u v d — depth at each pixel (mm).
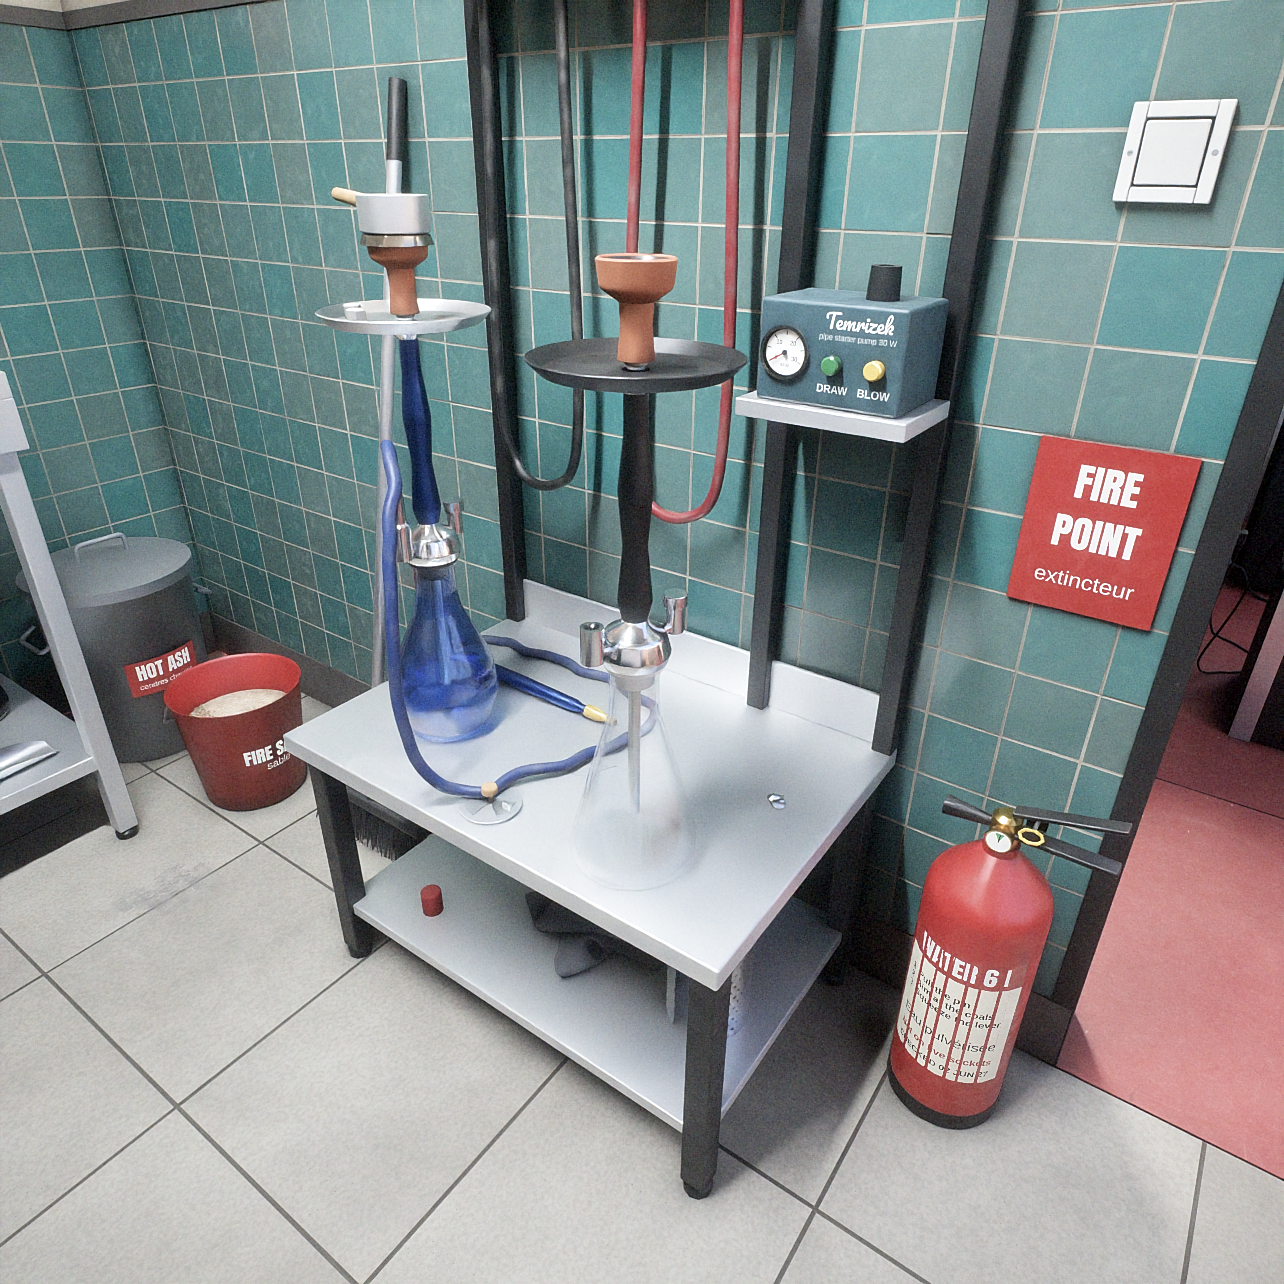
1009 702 1150
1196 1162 1198
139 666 1873
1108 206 888
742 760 1240
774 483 1192
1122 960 1505
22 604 2006
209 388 1971
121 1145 1203
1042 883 1097
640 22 1028
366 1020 1384
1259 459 892
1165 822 1830
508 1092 1277
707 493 1301
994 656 1138
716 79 1066
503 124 1265
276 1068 1308
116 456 2083
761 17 1010
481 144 1260
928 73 935
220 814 1821
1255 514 2876
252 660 1913
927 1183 1169
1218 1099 1279
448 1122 1236
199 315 1887
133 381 2067
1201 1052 1348
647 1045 1211
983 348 1006
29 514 1447
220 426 2004
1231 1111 1263
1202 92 814
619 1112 1252
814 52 962
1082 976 1238
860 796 1176
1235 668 2411
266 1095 1270
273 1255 1083
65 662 1558
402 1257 1083
